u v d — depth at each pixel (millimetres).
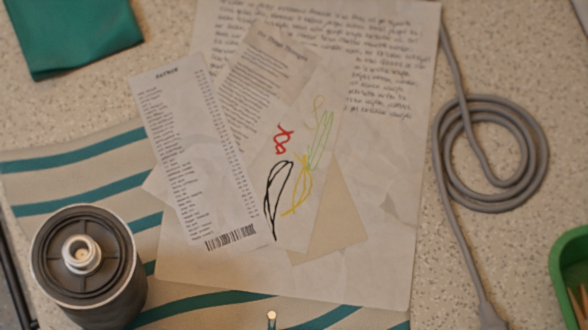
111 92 943
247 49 947
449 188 920
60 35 946
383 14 952
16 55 949
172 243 918
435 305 910
